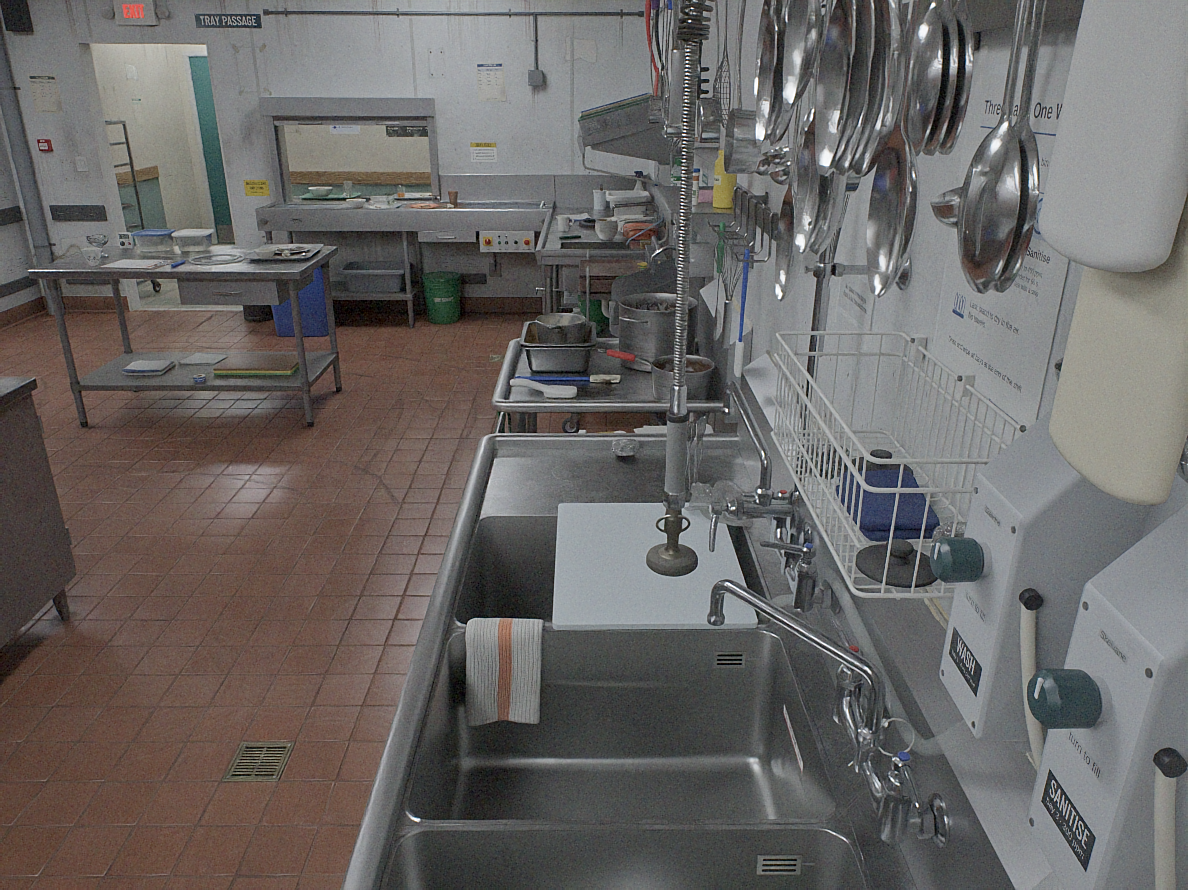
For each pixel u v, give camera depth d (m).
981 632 0.827
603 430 5.016
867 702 1.221
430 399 5.497
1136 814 0.609
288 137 8.793
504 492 2.184
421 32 6.768
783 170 1.837
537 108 6.980
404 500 4.170
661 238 5.649
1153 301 0.254
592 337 3.096
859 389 1.583
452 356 6.358
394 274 6.967
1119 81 0.241
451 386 5.729
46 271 4.640
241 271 4.648
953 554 0.802
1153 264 0.236
